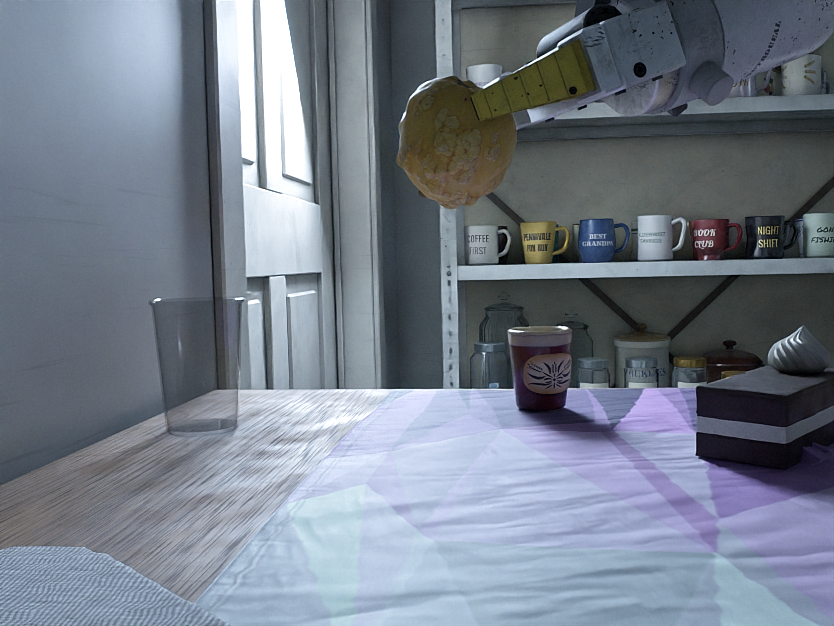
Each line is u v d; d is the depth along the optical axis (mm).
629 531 327
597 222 1726
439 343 2091
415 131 390
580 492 385
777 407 408
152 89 660
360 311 1716
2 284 458
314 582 284
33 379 488
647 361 1740
